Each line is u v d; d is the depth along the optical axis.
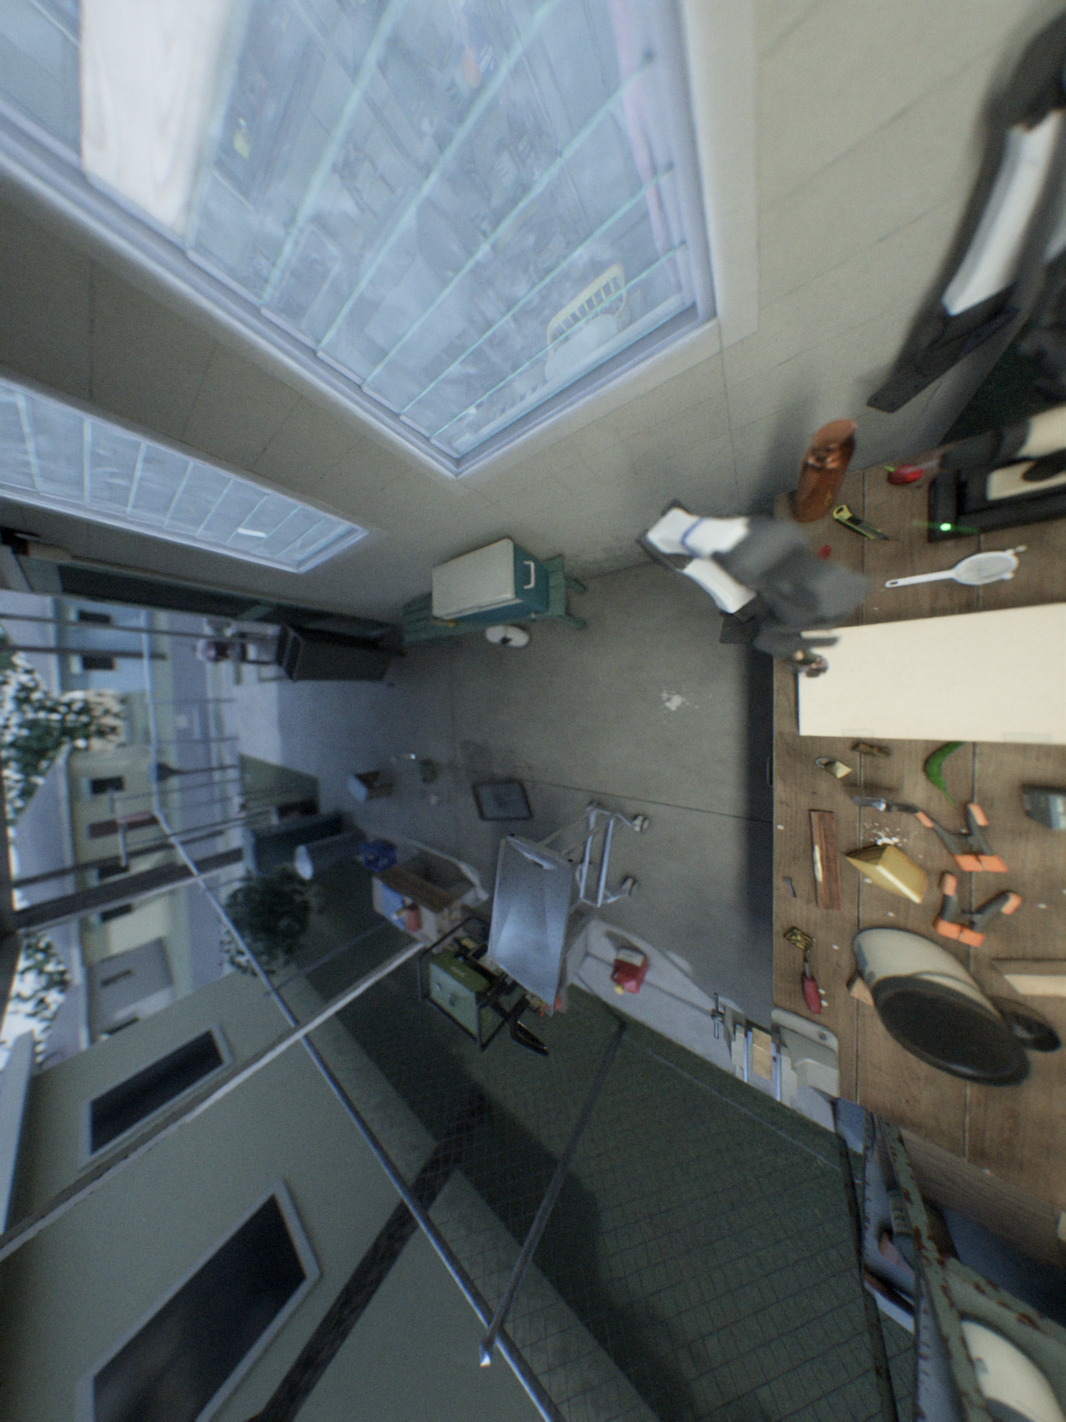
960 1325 0.559
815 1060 0.725
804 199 0.494
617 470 1.077
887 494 0.671
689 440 0.954
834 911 0.748
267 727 5.760
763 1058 0.746
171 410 0.832
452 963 1.803
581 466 1.060
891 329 0.672
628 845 1.950
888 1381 0.858
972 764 0.627
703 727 1.684
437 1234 1.229
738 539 0.405
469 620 1.834
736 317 0.640
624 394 0.800
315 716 4.532
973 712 0.578
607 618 1.964
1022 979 0.570
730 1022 0.814
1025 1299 0.812
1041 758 0.576
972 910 0.630
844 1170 1.238
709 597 1.642
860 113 0.419
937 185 0.480
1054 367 0.395
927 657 0.607
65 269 0.559
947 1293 0.589
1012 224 0.426
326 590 2.222
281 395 0.795
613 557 1.750
